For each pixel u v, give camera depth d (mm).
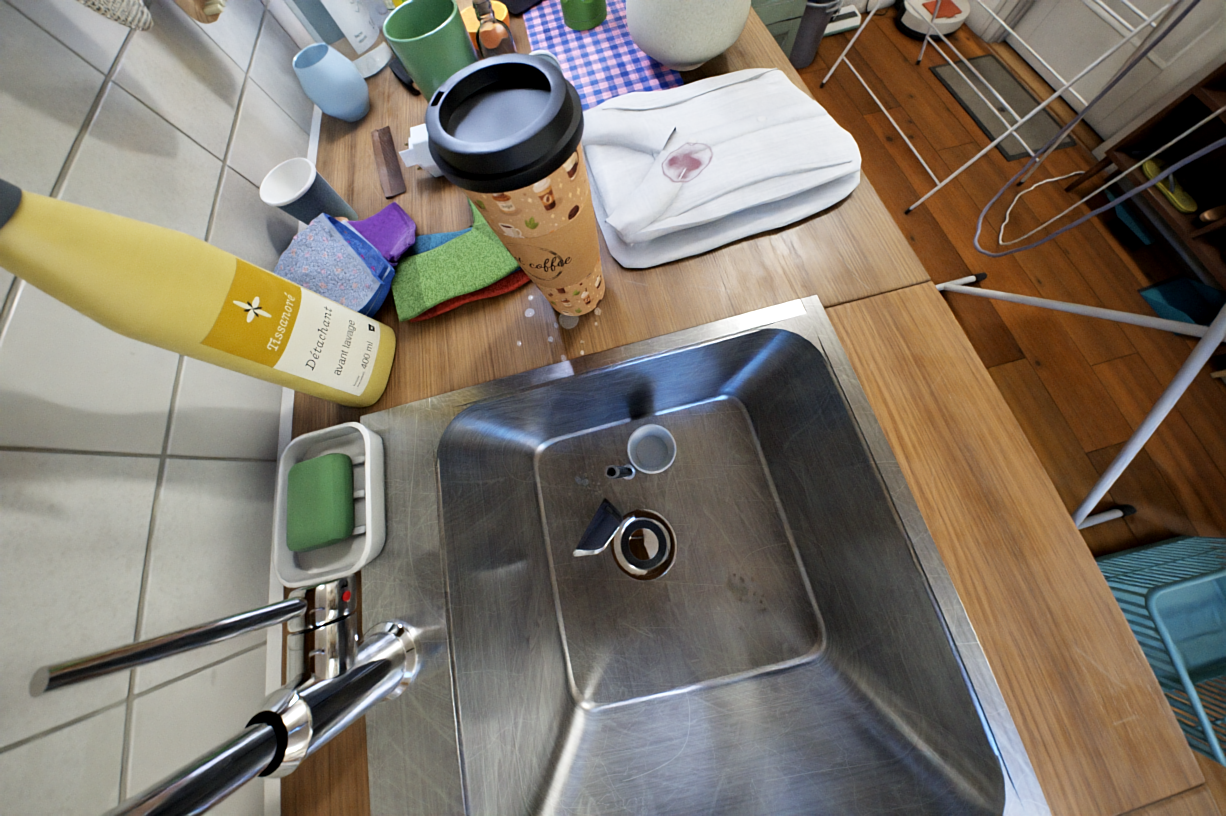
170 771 169
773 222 288
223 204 280
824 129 293
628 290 293
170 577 194
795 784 233
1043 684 186
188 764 122
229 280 180
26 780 126
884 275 273
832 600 332
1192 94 894
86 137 200
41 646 142
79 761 142
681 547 400
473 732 220
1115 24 1170
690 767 268
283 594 247
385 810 200
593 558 407
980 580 205
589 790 269
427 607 234
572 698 362
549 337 288
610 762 291
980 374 242
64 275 127
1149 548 874
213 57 296
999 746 179
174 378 221
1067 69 1337
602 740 318
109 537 174
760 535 395
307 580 228
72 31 200
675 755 282
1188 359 632
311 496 233
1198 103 937
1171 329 671
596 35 402
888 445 233
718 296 282
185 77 268
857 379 249
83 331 183
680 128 309
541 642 340
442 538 248
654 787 258
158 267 152
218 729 194
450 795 200
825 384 263
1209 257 947
